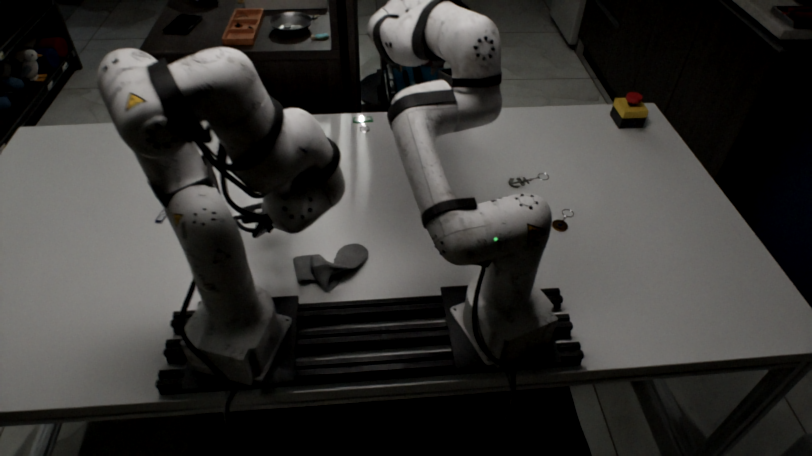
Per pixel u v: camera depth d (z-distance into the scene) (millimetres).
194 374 881
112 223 1178
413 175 767
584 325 1006
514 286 833
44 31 3040
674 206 1244
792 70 1740
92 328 984
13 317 998
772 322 1015
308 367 906
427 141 757
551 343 934
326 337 949
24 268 1083
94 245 1131
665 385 1547
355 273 1087
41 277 1067
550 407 1727
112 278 1069
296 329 947
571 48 3488
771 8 1732
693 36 2157
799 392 1776
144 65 620
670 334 994
